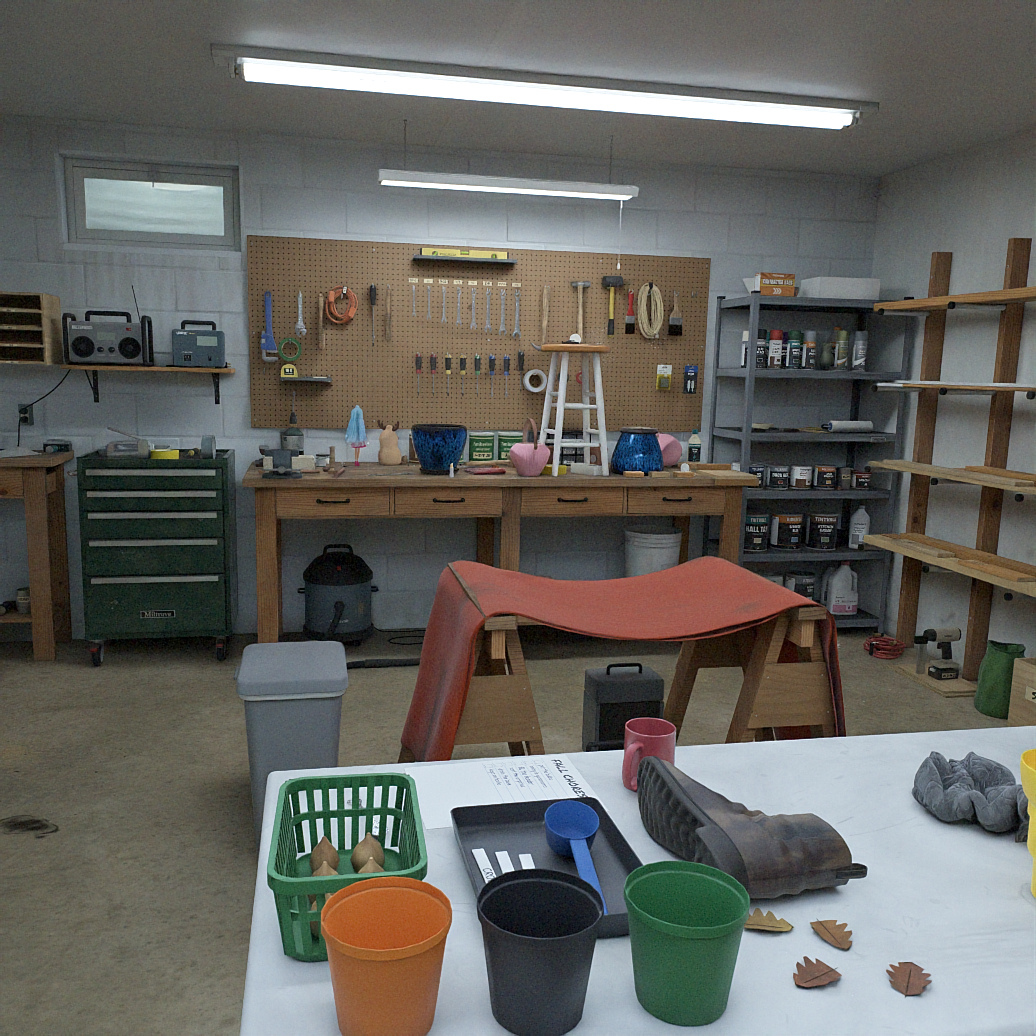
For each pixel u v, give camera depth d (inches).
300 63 132.65
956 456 182.85
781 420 211.09
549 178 192.25
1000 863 51.74
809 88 143.57
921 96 146.59
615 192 174.29
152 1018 80.83
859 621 202.53
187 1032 79.24
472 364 194.41
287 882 40.09
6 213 173.75
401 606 200.50
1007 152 169.10
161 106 162.70
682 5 112.23
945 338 185.72
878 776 62.48
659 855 51.58
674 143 179.74
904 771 63.39
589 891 39.73
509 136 177.25
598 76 139.89
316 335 187.30
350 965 35.47
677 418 205.24
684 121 163.85
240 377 186.50
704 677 173.88
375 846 48.39
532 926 40.78
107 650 181.64
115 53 135.22
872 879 49.72
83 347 171.69
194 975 86.52
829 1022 38.72
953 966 42.61
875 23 116.75
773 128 167.27
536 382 197.71
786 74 137.11
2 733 140.76
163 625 172.55
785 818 49.30
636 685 130.83
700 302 202.04
